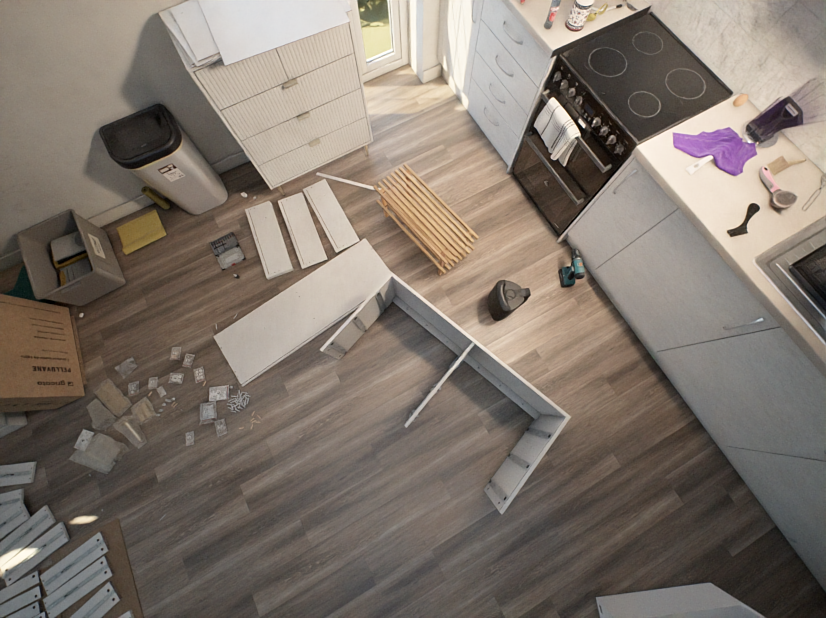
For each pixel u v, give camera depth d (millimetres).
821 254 1288
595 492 1902
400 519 1876
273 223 2324
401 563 1821
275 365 2106
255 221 2330
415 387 2063
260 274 2266
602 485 1911
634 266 1782
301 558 1832
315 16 1482
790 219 1329
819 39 1223
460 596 1780
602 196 1749
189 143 2032
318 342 2141
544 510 1881
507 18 1747
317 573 1813
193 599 1788
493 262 2272
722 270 1372
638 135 1457
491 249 2297
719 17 1437
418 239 2322
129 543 1859
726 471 1924
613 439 1974
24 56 1486
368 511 1888
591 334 2137
